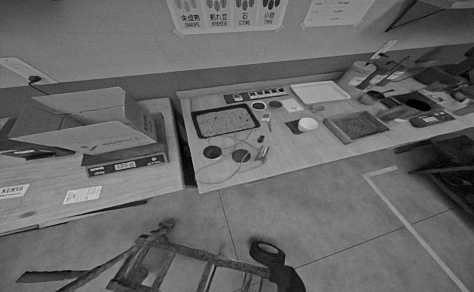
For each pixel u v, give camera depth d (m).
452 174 1.314
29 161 0.534
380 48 0.802
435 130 0.734
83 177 0.509
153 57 0.550
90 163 0.496
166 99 0.754
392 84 0.954
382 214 1.235
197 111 0.707
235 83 0.793
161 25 0.460
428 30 0.761
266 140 0.655
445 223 1.216
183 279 0.957
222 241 1.082
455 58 1.112
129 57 0.529
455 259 1.079
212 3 0.437
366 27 0.651
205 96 0.809
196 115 0.720
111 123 0.366
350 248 1.090
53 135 0.352
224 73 0.707
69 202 0.461
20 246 1.017
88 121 0.524
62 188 0.485
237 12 0.474
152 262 0.998
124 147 0.524
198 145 0.625
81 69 0.529
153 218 1.148
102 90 0.434
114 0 0.382
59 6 0.369
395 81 0.967
